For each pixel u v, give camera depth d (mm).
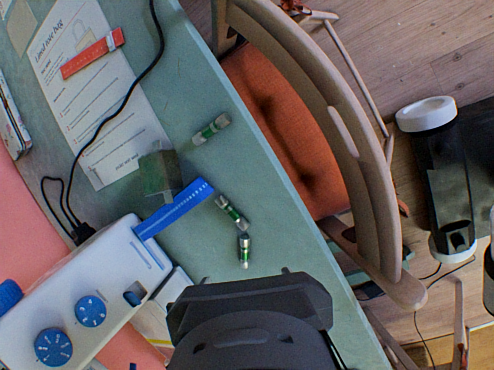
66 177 464
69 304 280
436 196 748
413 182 941
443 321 1155
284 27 236
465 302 1060
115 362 595
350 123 271
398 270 302
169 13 262
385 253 319
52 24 320
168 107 315
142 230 366
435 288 1093
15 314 228
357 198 359
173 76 295
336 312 367
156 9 264
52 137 431
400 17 718
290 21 233
